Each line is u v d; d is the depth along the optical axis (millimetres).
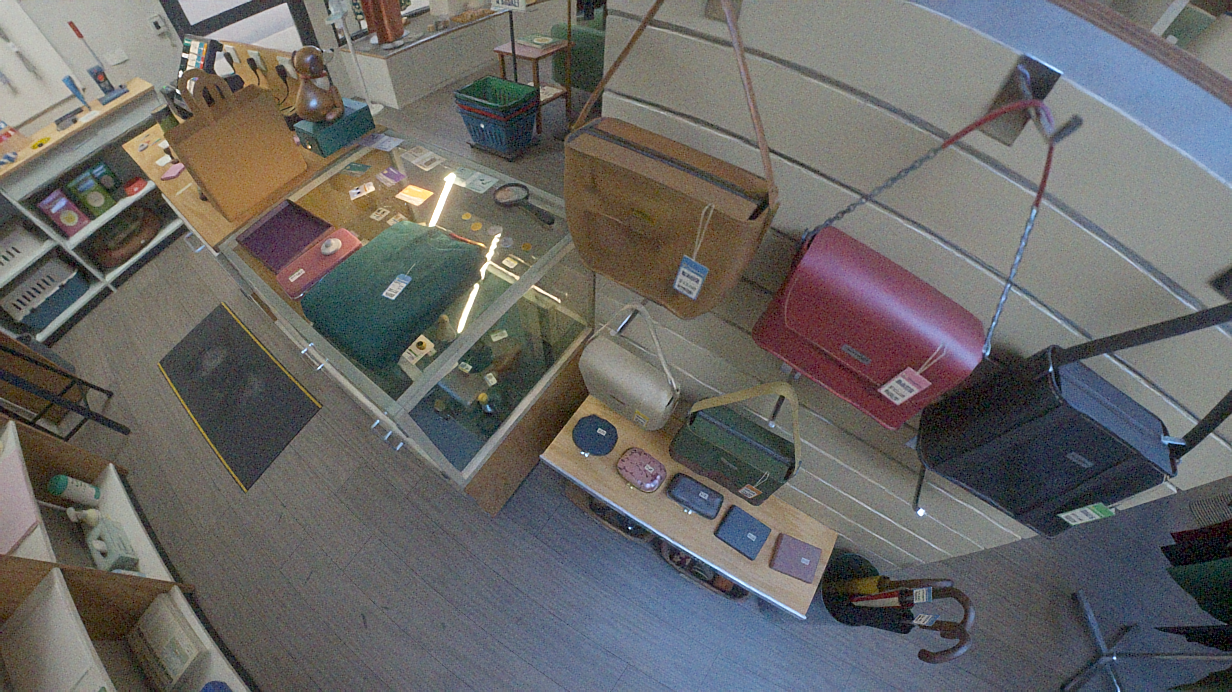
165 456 1377
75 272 1593
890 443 662
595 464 1058
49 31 1149
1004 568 1400
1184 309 255
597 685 1174
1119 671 1131
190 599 1098
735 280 476
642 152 449
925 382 398
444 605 1262
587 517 1465
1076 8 193
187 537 1229
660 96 459
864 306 395
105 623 830
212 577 1174
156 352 1635
